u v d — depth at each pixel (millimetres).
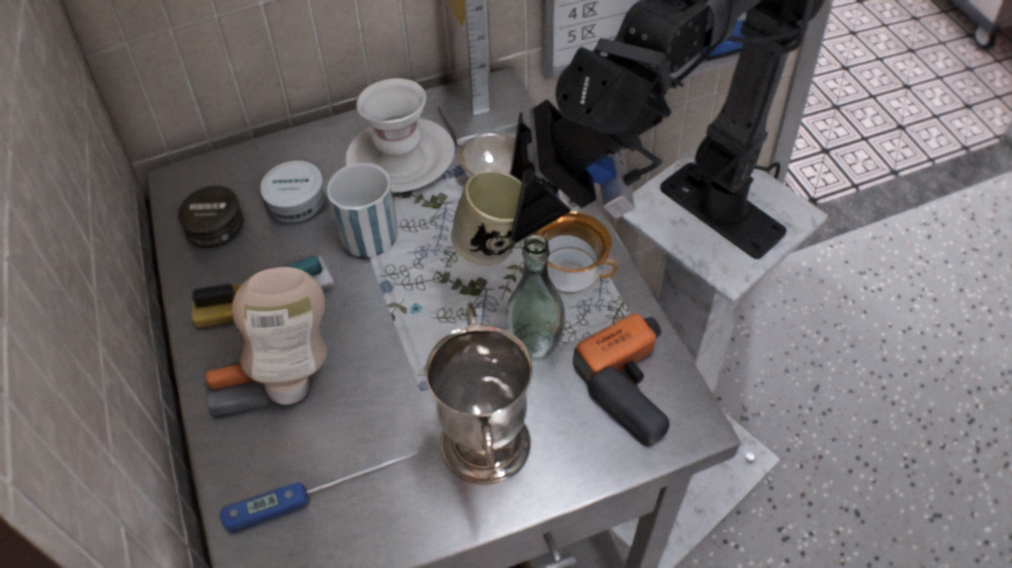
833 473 1815
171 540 838
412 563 885
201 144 1308
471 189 974
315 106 1338
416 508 925
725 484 1804
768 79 1031
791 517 1757
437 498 932
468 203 927
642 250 1950
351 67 1309
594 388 982
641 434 948
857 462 1827
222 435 988
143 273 1148
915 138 2476
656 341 1051
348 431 988
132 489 764
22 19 826
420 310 1092
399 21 1278
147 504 797
